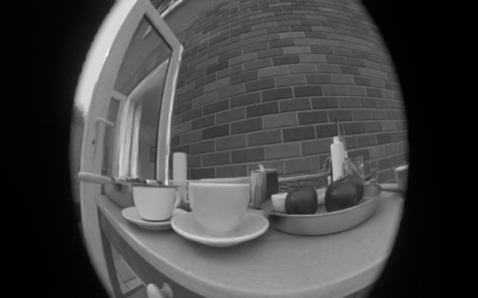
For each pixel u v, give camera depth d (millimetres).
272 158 790
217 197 154
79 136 1267
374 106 554
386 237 53
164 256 109
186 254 126
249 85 894
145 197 177
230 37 1020
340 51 682
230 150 887
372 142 553
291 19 851
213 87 990
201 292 84
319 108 724
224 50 1012
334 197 161
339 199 152
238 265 112
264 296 69
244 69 923
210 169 912
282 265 101
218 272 99
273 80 843
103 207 198
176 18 1492
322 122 711
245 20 998
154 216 186
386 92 495
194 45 1162
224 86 958
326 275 65
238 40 982
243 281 86
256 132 843
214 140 931
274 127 808
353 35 631
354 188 146
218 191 154
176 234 181
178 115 1079
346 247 86
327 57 722
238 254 135
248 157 838
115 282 243
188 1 1504
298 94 777
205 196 155
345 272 56
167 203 206
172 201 221
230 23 1049
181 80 1143
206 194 155
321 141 701
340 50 682
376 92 545
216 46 1052
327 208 175
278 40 865
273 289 72
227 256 130
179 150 1025
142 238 134
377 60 527
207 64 1050
